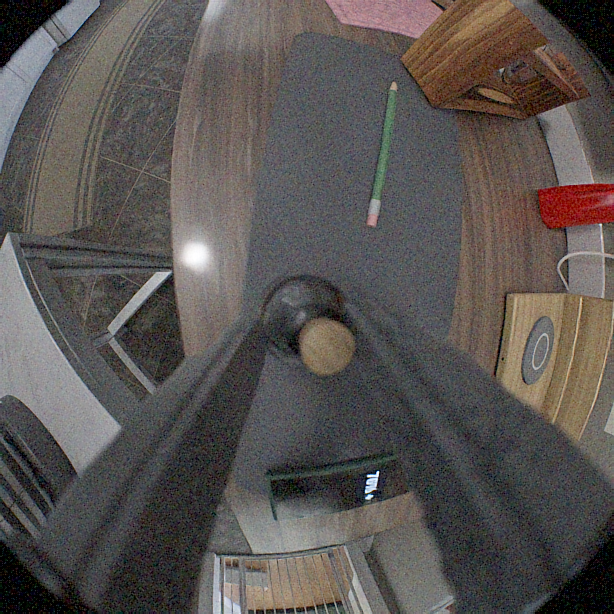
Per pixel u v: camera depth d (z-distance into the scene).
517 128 0.189
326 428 0.185
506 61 0.067
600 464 0.106
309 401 0.180
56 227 0.712
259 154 0.155
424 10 0.139
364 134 0.159
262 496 0.192
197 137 0.145
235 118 0.147
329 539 0.219
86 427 0.157
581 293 0.209
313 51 0.140
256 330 0.086
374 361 0.052
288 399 0.177
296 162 0.155
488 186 0.188
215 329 0.167
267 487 0.177
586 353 0.182
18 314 0.130
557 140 0.178
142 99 0.702
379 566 0.923
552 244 0.218
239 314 0.168
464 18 0.058
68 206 0.713
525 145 0.193
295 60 0.140
